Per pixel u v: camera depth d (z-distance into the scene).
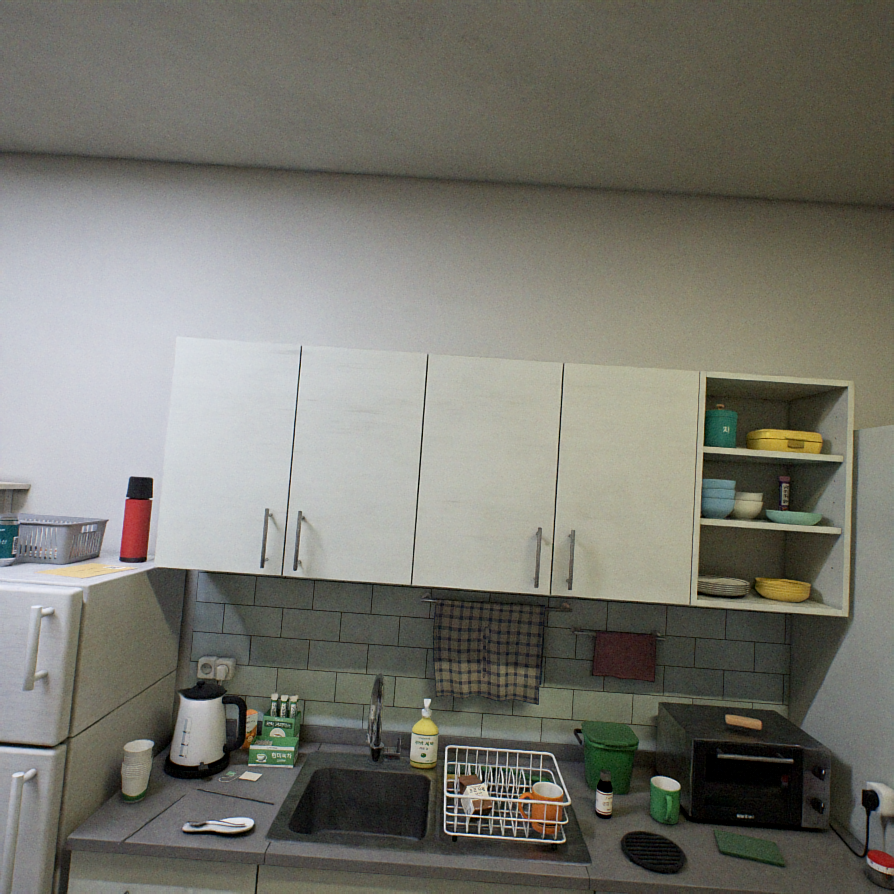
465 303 2.057
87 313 2.067
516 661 1.922
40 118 1.881
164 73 1.624
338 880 1.384
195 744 1.687
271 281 2.068
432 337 2.050
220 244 2.078
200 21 1.425
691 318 2.046
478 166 1.986
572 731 1.956
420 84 1.596
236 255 2.075
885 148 1.735
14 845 1.295
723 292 2.051
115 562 1.786
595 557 1.681
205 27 1.443
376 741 1.828
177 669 1.987
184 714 1.705
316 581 1.995
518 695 1.922
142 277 2.073
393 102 1.680
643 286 2.055
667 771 1.791
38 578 1.475
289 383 1.721
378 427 1.710
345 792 1.778
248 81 1.633
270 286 2.067
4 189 2.098
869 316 2.041
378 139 1.868
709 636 1.972
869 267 2.052
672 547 1.681
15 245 2.084
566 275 2.060
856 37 1.337
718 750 1.606
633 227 2.068
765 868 1.438
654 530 1.684
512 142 1.835
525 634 1.923
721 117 1.647
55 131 1.950
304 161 2.030
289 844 1.404
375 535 1.691
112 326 2.063
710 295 2.050
